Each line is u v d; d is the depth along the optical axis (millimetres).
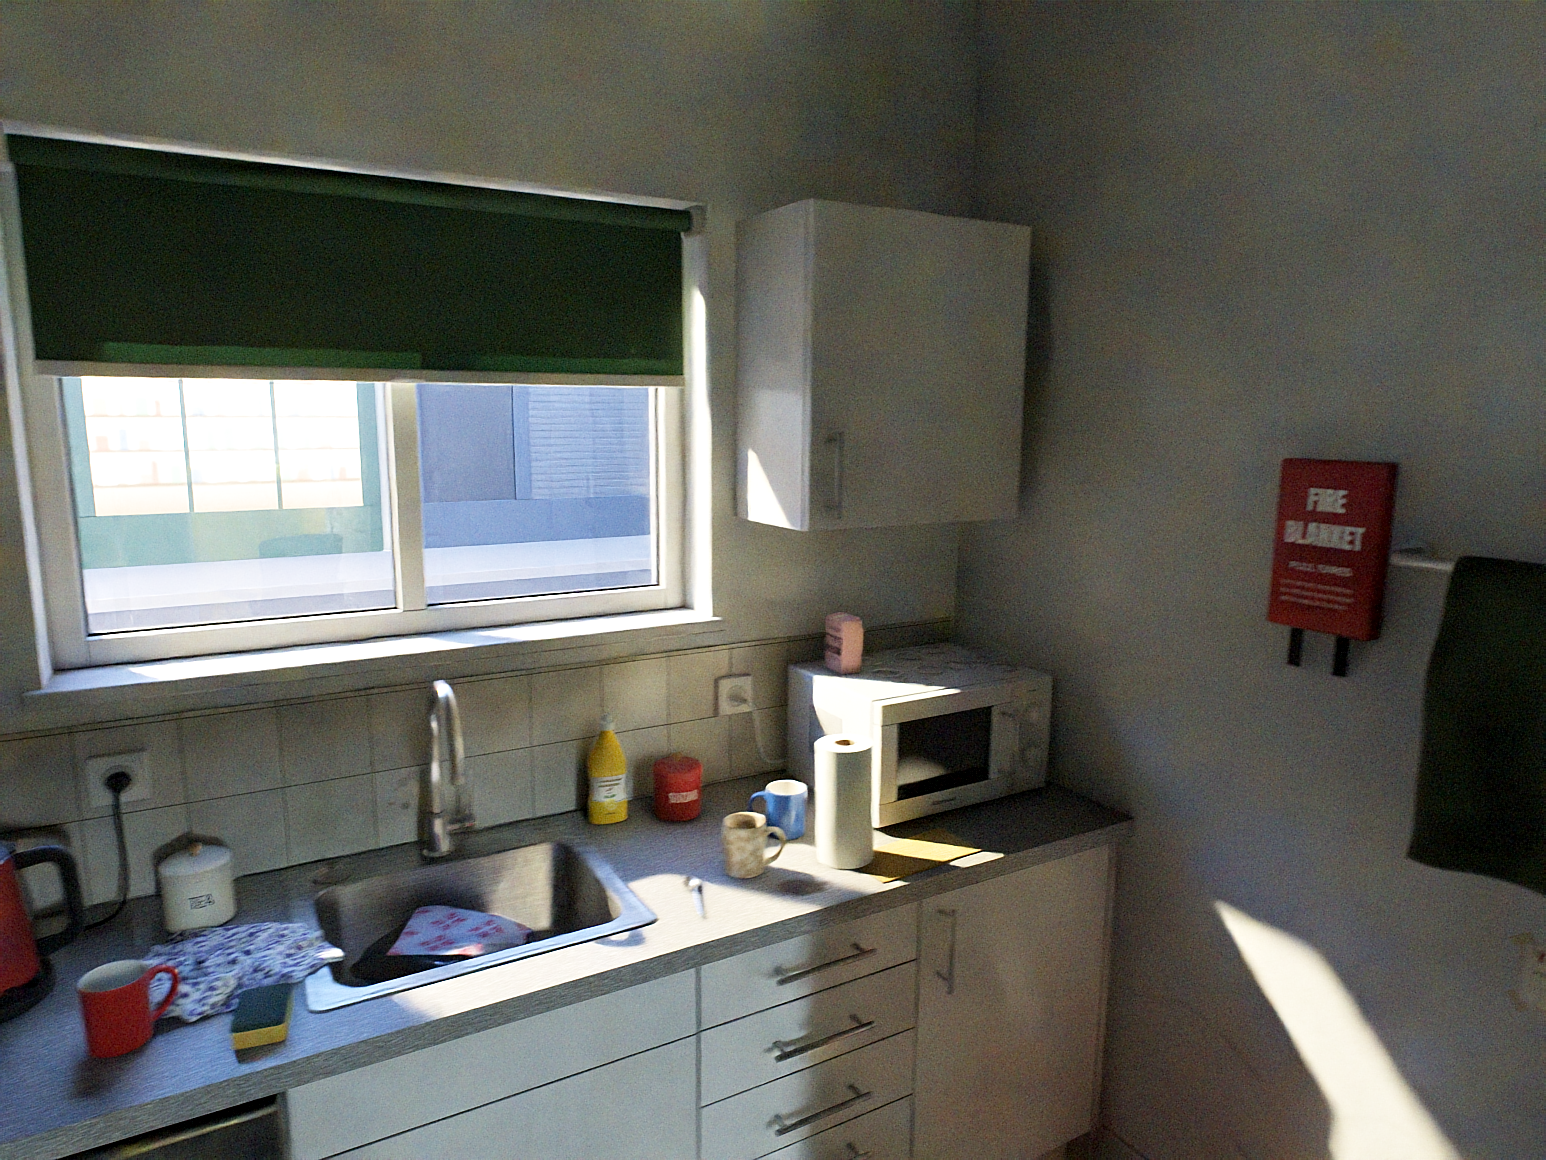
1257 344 1787
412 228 1843
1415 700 1600
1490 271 1463
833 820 1832
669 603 2292
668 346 2124
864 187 2240
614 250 2040
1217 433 1871
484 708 1974
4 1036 1339
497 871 1902
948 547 2521
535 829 1999
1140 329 2002
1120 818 2083
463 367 1921
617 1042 1583
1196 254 1880
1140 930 2121
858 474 1983
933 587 2516
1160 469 1987
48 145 1528
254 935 1560
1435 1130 1625
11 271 1612
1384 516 1589
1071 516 2198
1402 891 1641
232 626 1852
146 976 1320
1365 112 1597
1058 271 2176
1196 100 1855
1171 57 1893
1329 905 1752
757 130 2090
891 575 2443
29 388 1646
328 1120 1371
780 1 2072
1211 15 1815
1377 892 1677
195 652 1825
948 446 2086
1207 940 1977
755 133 2089
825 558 2338
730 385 2147
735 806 2128
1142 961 2122
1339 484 1638
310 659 1816
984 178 2350
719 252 2088
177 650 1810
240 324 1724
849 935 1792
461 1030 1406
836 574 2361
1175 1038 2063
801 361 1913
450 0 1761
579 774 2098
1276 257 1744
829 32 2139
